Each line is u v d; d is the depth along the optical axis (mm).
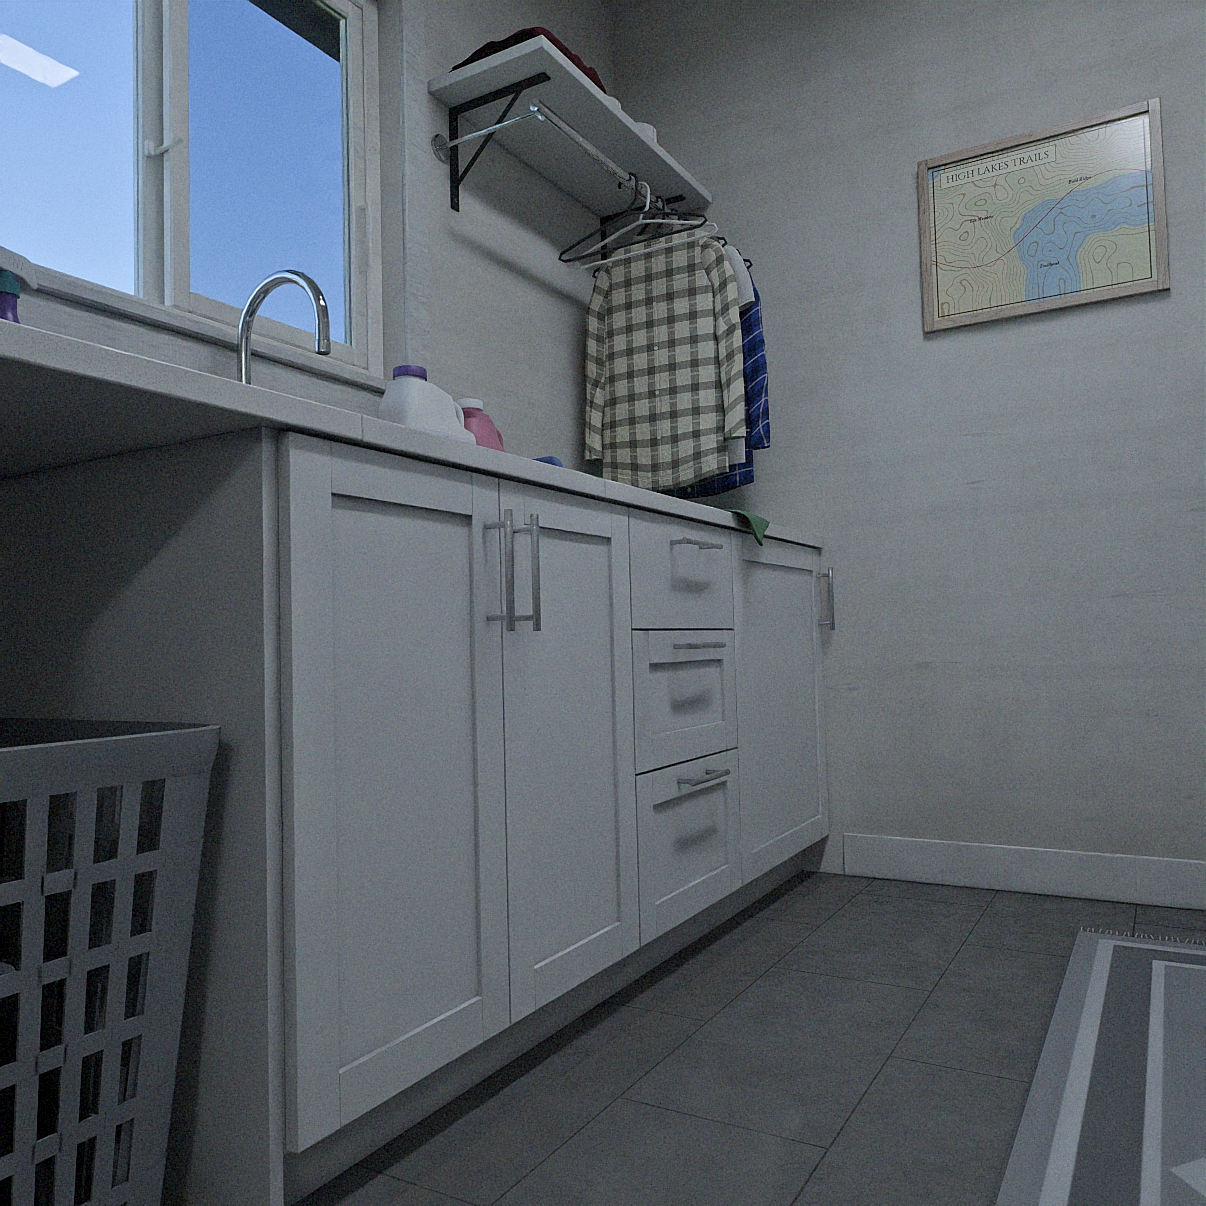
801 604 2503
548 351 2603
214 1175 1048
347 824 1104
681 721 1864
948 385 2471
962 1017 1592
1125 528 2261
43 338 807
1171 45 2237
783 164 2712
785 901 2323
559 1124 1272
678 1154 1190
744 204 2769
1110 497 2278
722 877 1978
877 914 2194
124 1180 912
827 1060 1443
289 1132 1020
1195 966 1786
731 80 2799
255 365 1737
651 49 2936
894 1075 1388
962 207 2452
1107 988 1688
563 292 2682
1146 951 1876
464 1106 1329
